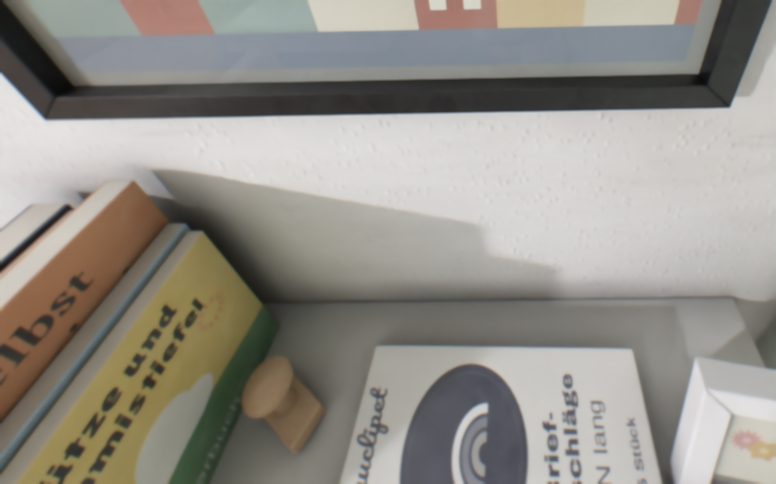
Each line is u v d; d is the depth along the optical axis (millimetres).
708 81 187
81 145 234
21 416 171
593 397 270
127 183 231
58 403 178
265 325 311
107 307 209
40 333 185
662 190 259
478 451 249
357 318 334
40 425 172
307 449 265
